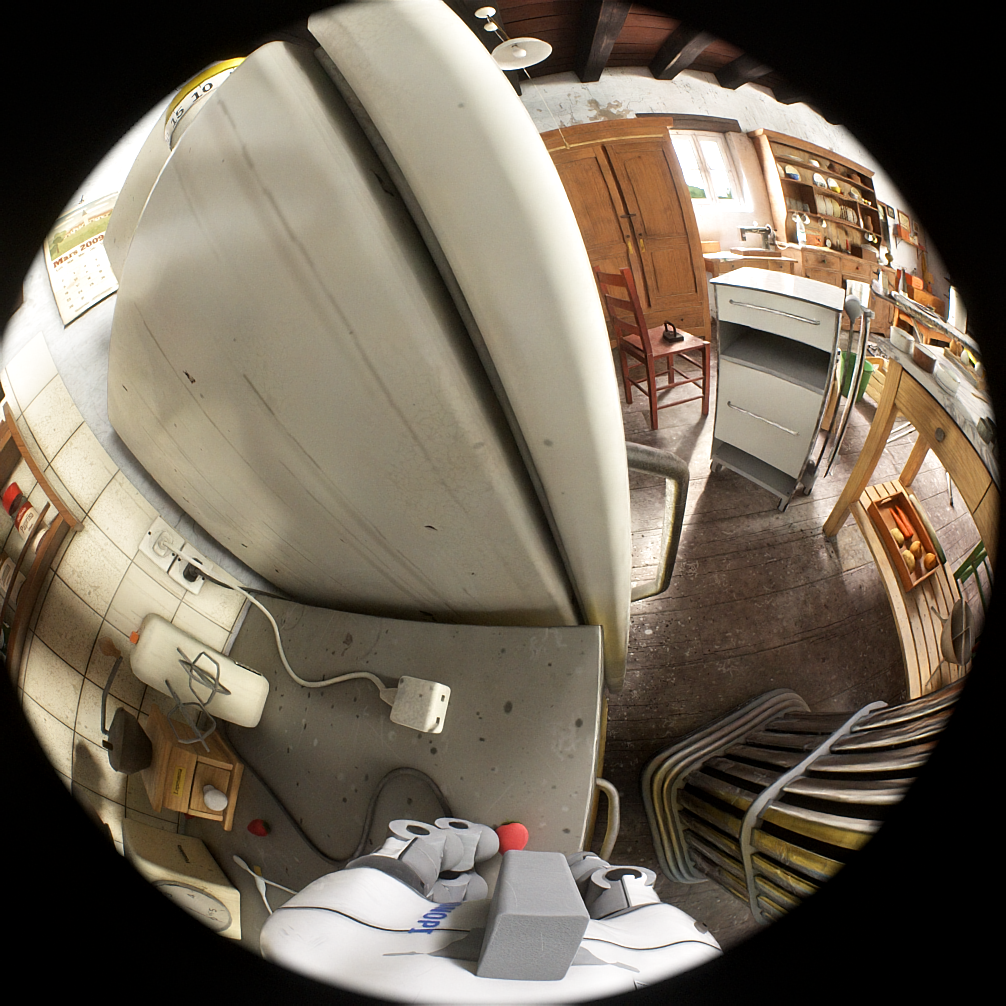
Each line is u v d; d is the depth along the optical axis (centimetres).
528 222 6.2
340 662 27.3
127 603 20.2
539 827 11.8
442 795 15.0
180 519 32.2
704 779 31.4
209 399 12.7
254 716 23.0
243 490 19.7
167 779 9.1
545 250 6.8
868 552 52.8
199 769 13.8
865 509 49.2
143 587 23.6
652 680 75.9
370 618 30.3
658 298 180.6
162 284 6.7
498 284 7.7
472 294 8.3
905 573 26.2
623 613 24.3
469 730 18.8
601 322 8.7
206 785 13.2
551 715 17.7
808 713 26.6
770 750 24.2
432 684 20.3
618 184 122.9
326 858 10.6
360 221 6.4
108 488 19.6
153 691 19.3
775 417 70.9
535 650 21.8
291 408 12.6
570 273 7.3
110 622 16.4
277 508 20.5
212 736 22.0
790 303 43.5
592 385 9.9
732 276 61.2
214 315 8.7
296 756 19.9
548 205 5.8
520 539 17.5
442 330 9.7
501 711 19.2
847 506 55.9
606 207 138.4
